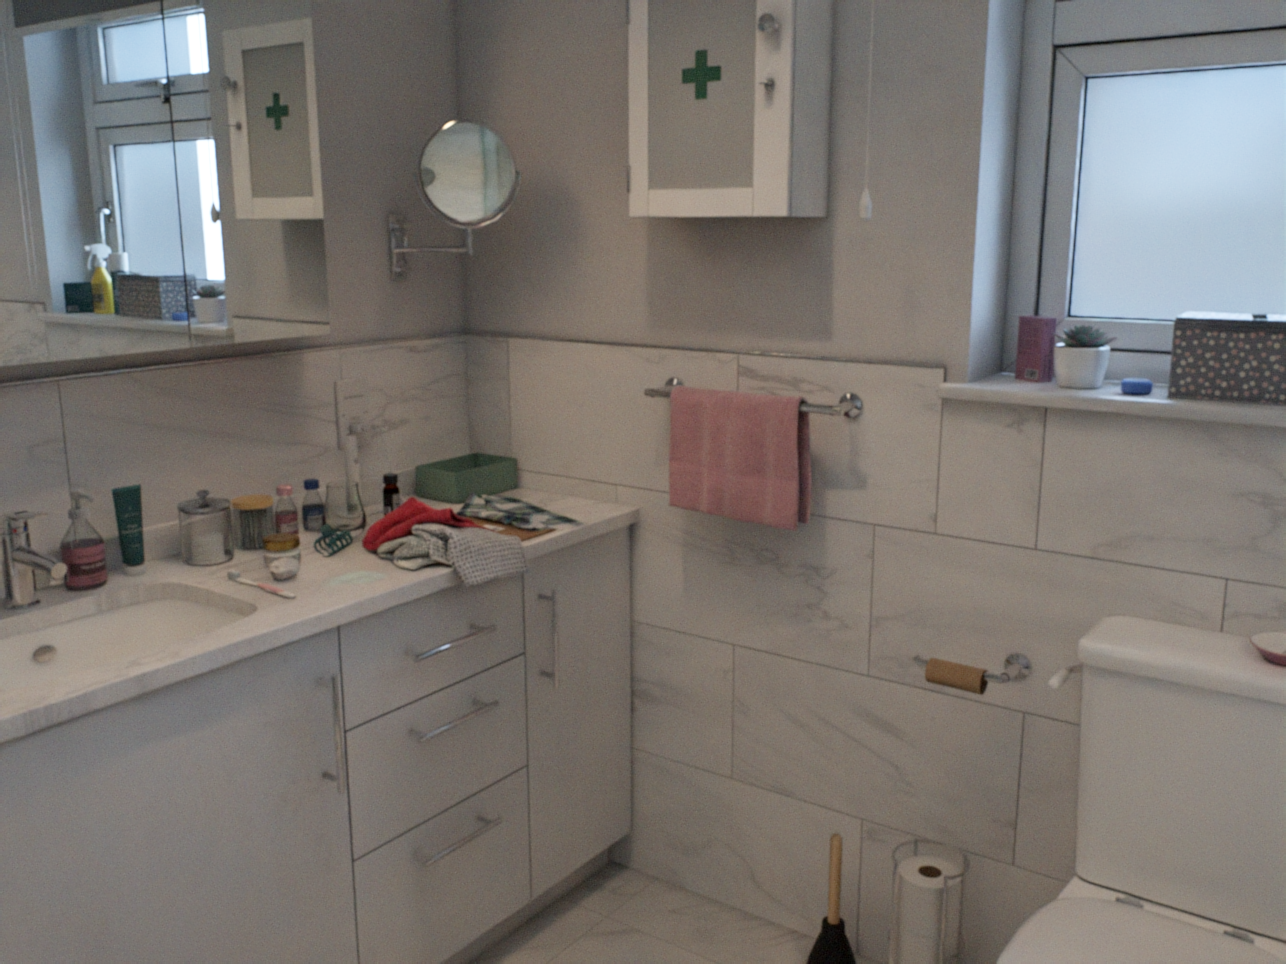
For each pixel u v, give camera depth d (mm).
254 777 1820
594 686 2517
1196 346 1869
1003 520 2076
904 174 2079
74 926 1606
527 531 2325
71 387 2002
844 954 2312
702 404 2286
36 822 1544
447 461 2696
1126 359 2080
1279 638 1792
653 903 2599
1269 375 1820
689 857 2634
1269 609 1851
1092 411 1954
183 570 2089
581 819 2540
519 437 2707
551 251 2569
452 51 2620
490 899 2323
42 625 1885
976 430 2075
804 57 2038
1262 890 1758
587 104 2445
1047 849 2137
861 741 2323
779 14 2001
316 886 1951
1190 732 1771
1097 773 1869
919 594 2195
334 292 2439
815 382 2242
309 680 1884
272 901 1879
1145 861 1853
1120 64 2012
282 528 2281
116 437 2079
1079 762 1896
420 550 2096
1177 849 1820
